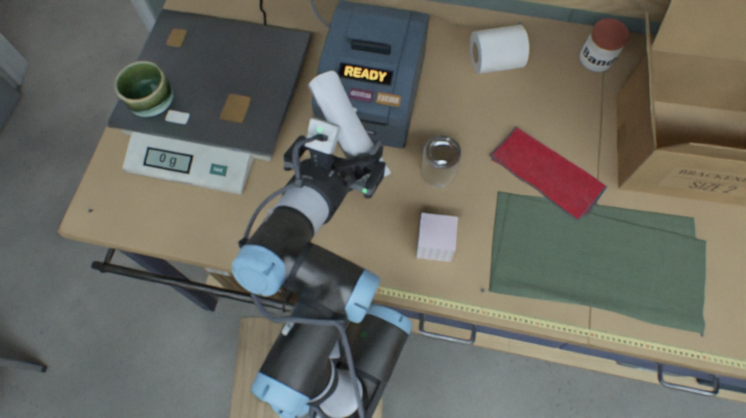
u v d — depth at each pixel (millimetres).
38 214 2075
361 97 1024
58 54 2380
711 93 1112
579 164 1113
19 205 2092
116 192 1107
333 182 696
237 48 1172
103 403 1798
